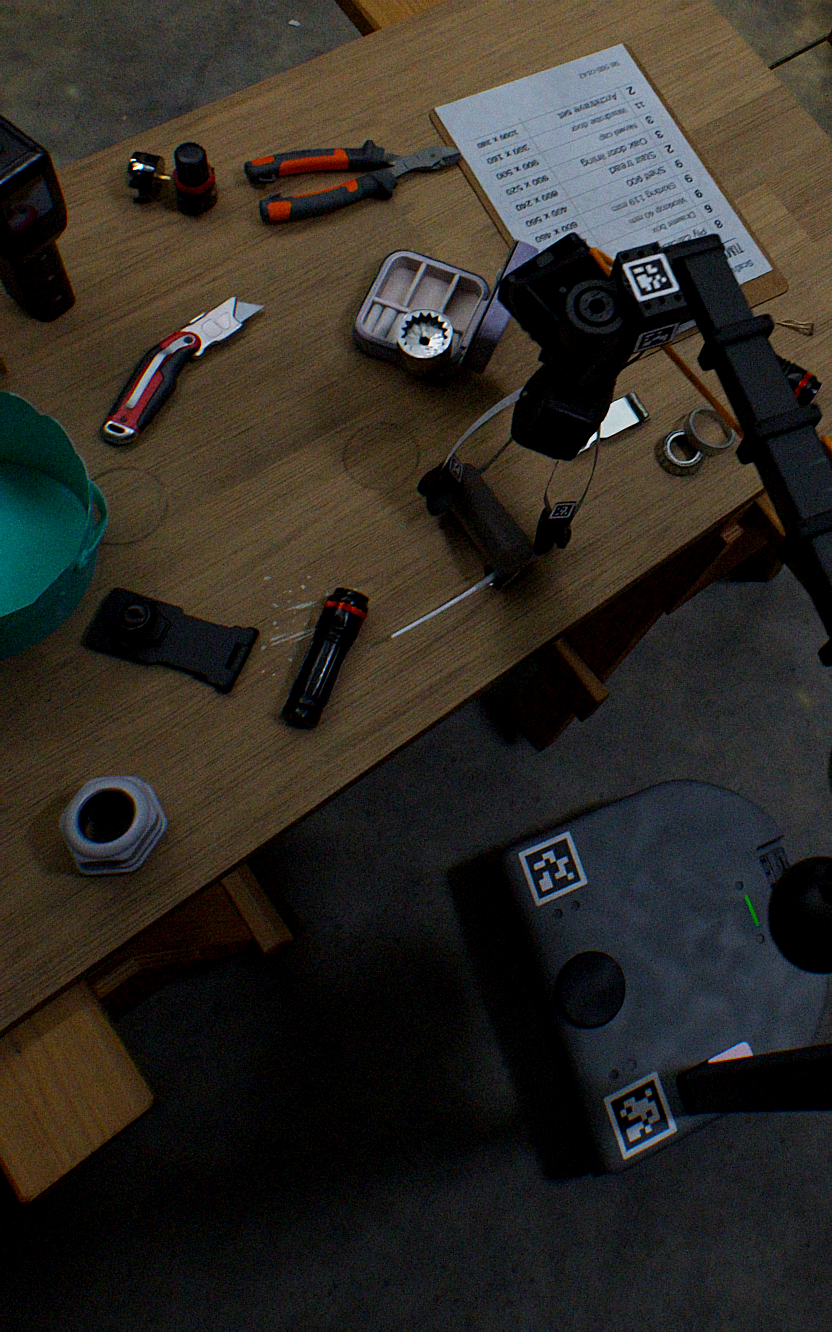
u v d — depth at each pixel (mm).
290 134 1431
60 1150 1056
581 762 1914
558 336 1066
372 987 1745
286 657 1210
